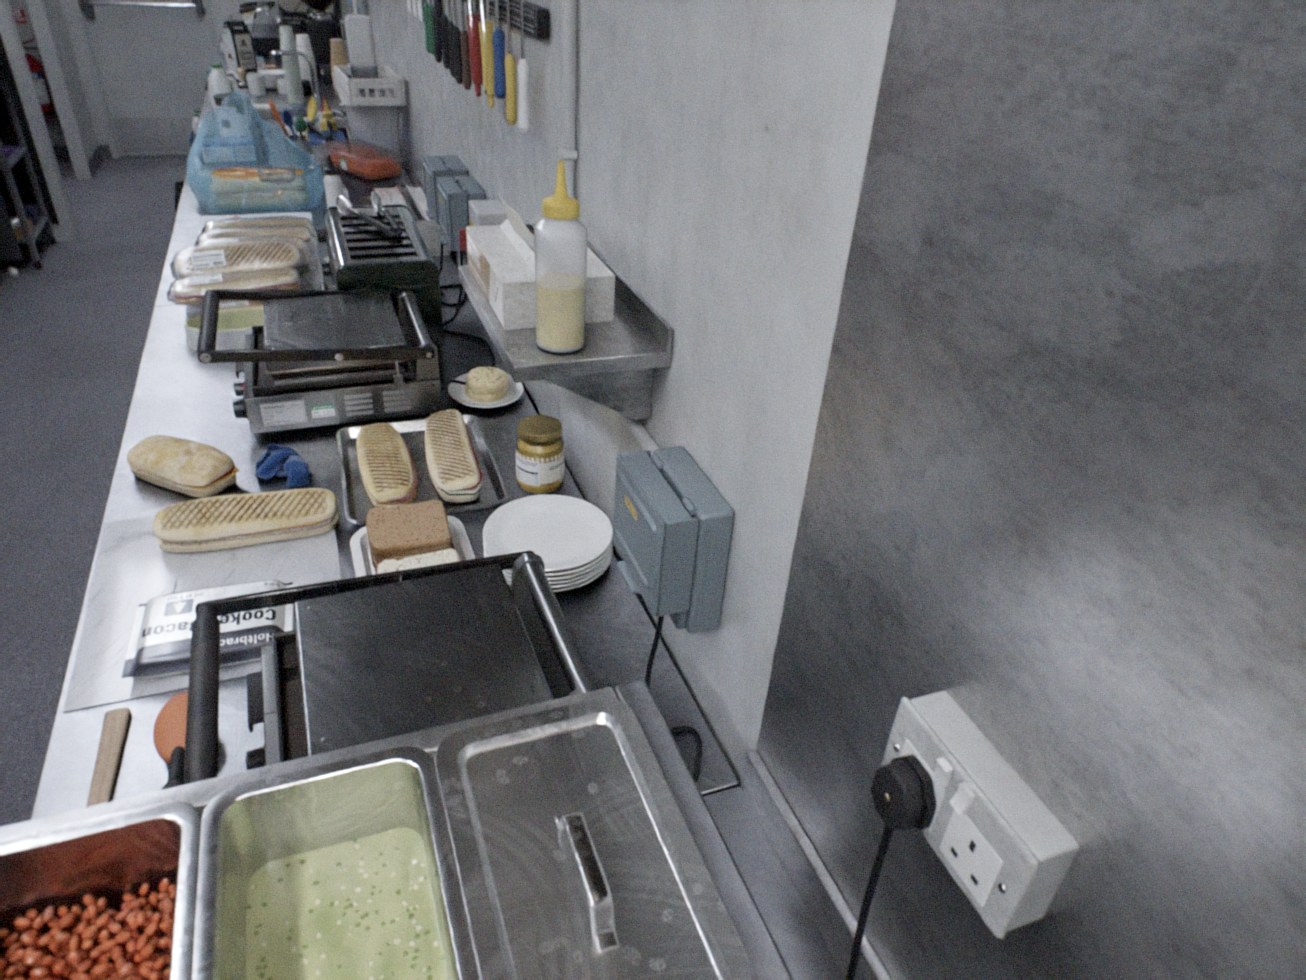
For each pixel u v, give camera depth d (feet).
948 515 2.049
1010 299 1.767
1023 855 1.783
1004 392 1.821
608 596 4.309
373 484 4.762
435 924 2.272
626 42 3.531
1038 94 1.627
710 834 2.250
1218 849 1.502
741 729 3.451
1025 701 1.897
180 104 21.931
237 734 3.463
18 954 2.091
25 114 15.413
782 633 2.962
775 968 1.969
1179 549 1.488
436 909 2.251
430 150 9.017
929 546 2.134
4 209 14.688
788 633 2.920
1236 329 1.340
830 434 2.488
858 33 2.118
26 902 2.165
